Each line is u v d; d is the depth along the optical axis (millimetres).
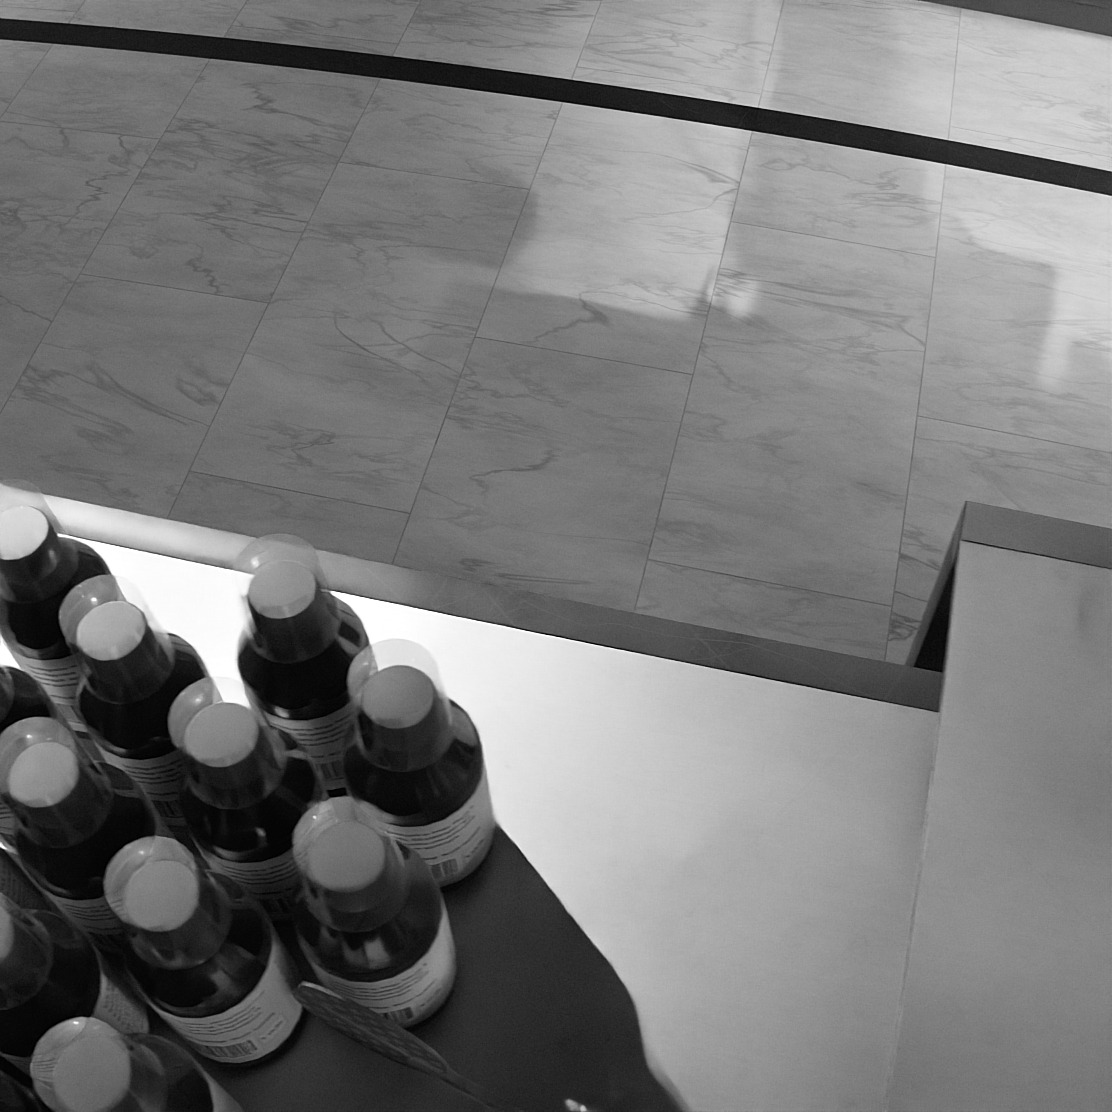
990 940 592
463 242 2297
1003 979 583
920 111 2467
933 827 621
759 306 2214
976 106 2476
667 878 723
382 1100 663
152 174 2403
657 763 758
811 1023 681
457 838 669
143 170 2410
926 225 2310
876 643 1889
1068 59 2555
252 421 2104
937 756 639
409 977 614
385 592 817
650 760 759
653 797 747
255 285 2254
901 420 2090
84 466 2064
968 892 604
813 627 1904
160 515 2015
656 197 2348
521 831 738
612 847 733
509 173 2384
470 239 2300
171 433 2094
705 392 2122
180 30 2626
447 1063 673
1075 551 698
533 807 745
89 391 2142
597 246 2288
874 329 2187
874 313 2205
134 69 2565
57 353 2185
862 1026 679
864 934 705
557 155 2407
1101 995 577
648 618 806
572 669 789
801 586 1938
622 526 1995
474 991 692
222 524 2005
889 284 2238
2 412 2123
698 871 725
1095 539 701
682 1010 686
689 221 2317
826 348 2167
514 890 721
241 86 2527
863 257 2271
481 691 783
